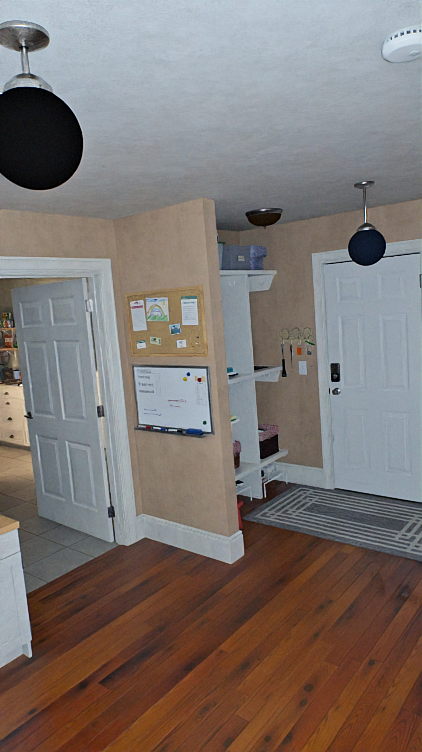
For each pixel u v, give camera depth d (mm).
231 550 3587
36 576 3635
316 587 3222
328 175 2968
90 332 3860
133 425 4033
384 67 1588
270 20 1269
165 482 3908
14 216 3235
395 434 4378
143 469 4042
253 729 2192
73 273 3567
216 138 2143
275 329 4959
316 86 1692
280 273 4837
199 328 3467
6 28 1189
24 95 1173
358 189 3440
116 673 2597
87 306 3834
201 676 2529
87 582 3499
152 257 3655
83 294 3811
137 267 3762
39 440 4529
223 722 2241
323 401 4734
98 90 1591
